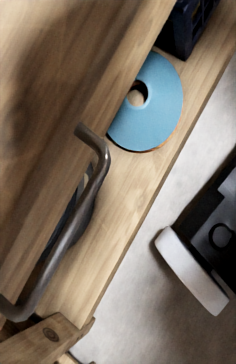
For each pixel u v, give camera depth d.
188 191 1.153
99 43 0.283
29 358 0.745
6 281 0.411
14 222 0.297
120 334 1.158
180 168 1.162
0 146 0.289
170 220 1.156
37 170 0.289
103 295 1.088
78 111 0.303
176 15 0.824
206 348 1.113
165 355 1.131
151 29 0.432
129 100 1.038
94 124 0.418
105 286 1.041
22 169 0.285
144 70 0.969
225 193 0.948
